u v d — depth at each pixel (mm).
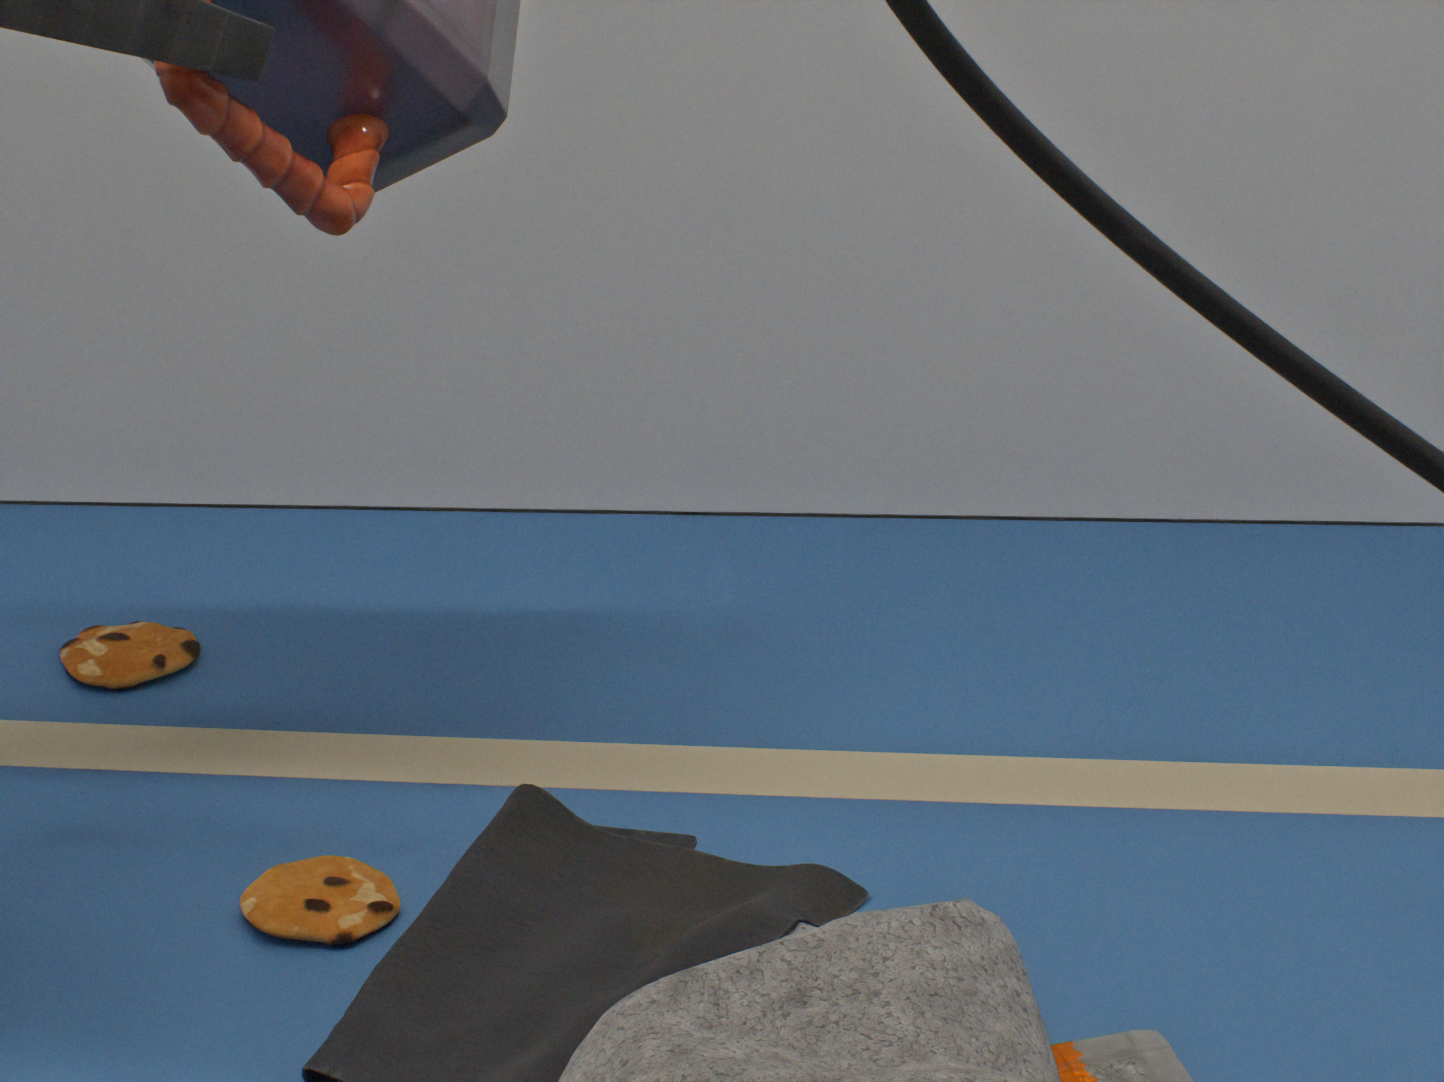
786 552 1275
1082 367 1270
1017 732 1145
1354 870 1058
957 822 1092
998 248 1254
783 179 1251
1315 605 1225
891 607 1232
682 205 1258
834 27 1225
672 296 1273
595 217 1263
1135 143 1233
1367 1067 960
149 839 1093
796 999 892
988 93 454
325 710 1170
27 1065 976
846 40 1227
